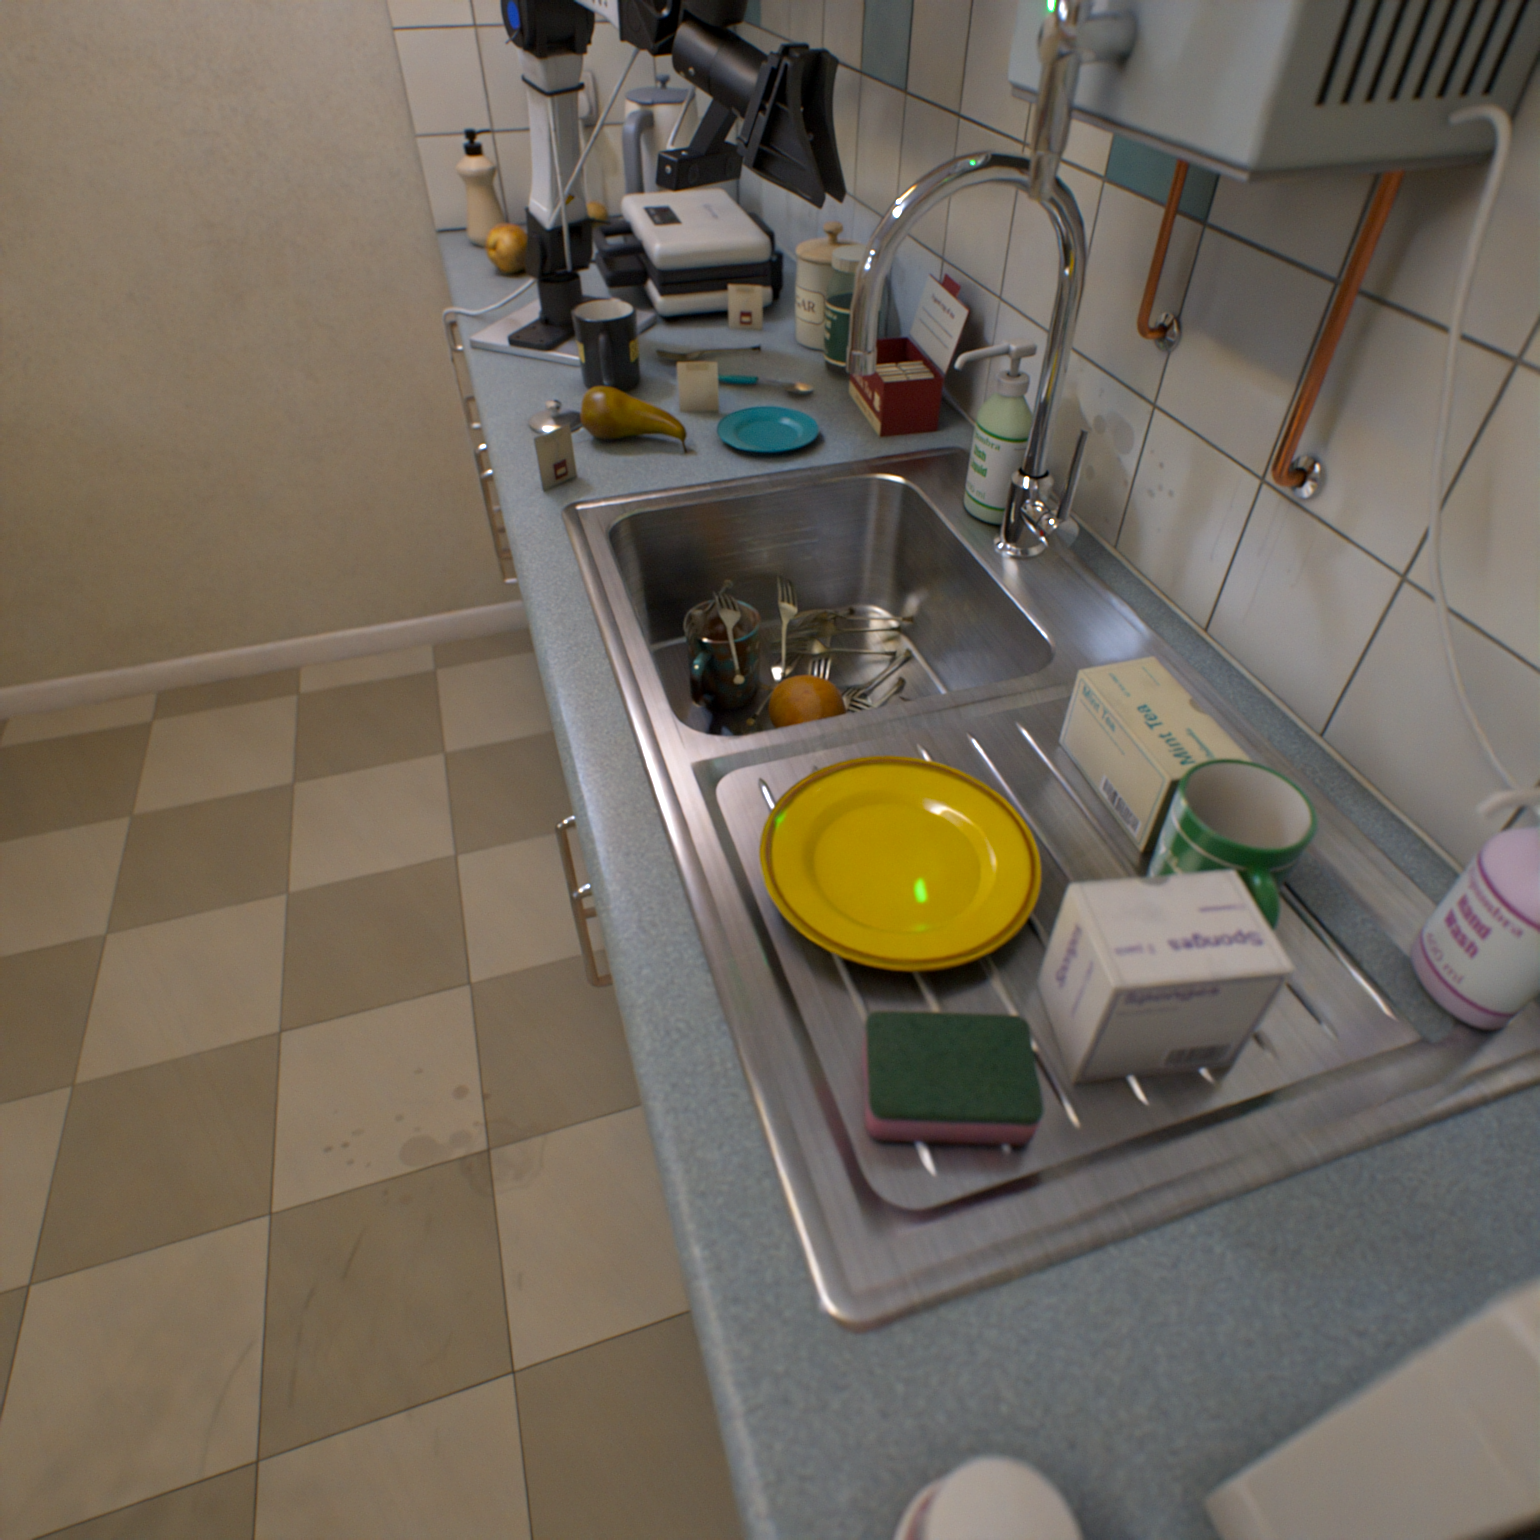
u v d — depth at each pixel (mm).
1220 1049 565
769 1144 539
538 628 899
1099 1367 463
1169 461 892
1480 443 612
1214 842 588
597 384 1271
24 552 1966
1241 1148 538
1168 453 891
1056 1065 582
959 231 1159
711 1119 552
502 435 1190
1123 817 718
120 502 1960
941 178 729
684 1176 528
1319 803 732
